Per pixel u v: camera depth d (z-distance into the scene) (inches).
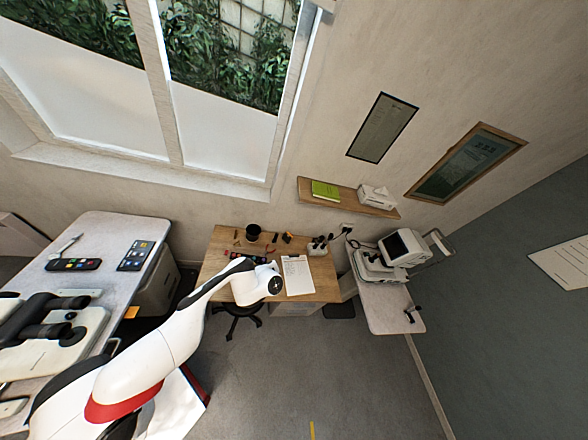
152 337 16.24
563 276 44.06
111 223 39.81
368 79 28.51
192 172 44.31
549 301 45.70
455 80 29.78
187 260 67.26
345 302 78.66
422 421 61.48
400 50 26.26
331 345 67.04
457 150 39.83
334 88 29.01
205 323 59.03
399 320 49.15
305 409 53.65
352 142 36.20
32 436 13.49
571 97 33.88
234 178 46.67
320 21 23.39
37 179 37.35
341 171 41.67
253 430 47.92
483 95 31.95
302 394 55.54
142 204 44.46
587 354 40.79
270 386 54.32
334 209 51.85
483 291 57.00
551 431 43.85
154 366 15.09
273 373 56.45
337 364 63.72
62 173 36.69
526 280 49.39
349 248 61.00
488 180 48.10
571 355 42.37
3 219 41.15
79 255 34.30
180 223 51.01
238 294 23.67
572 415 41.74
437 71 28.60
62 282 31.18
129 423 14.64
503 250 54.20
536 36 26.86
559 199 46.59
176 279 59.72
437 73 28.80
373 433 55.37
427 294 72.76
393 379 66.61
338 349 66.95
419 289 76.15
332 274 53.64
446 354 63.94
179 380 34.34
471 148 39.84
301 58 29.71
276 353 59.98
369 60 26.76
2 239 45.47
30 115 33.27
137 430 27.61
